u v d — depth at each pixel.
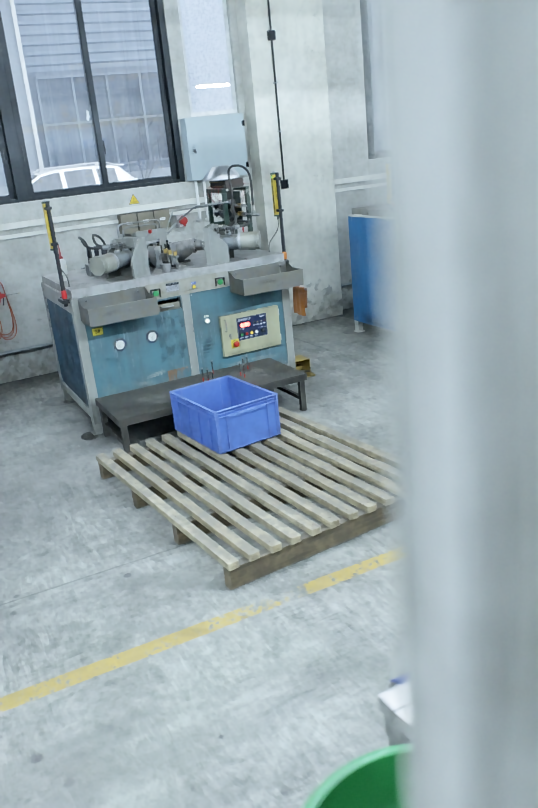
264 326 5.202
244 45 6.358
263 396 4.214
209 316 5.030
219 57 6.443
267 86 6.457
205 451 4.138
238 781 2.099
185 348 5.009
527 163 0.164
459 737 0.194
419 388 0.219
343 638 2.656
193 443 4.254
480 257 0.153
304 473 3.691
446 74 0.142
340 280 7.287
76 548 3.465
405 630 0.259
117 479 4.162
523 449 0.186
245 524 3.252
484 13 0.138
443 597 0.183
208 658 2.625
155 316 4.858
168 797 2.069
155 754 2.225
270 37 6.329
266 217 6.764
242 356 5.219
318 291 7.205
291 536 3.115
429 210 0.154
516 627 0.204
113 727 2.348
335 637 2.666
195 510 3.424
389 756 0.833
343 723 2.270
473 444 0.166
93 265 4.601
